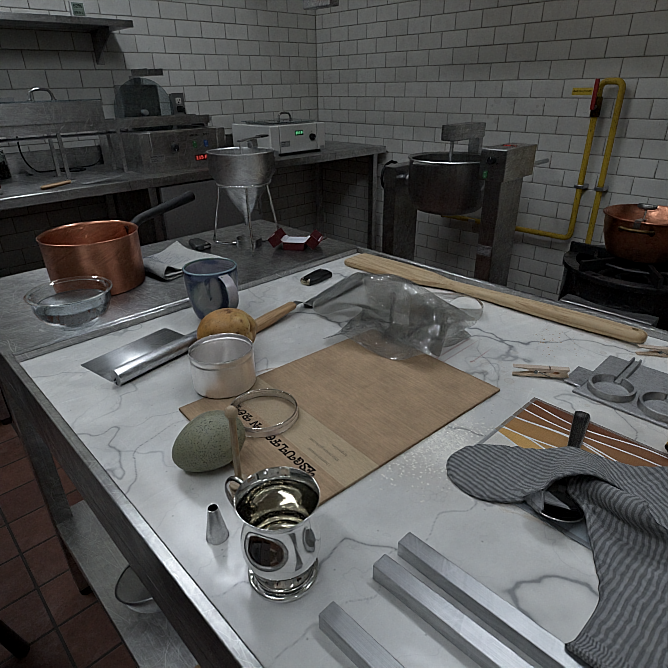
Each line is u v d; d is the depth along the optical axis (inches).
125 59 98.38
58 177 85.84
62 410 24.56
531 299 35.51
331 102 130.67
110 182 80.47
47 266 35.71
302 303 36.05
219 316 27.81
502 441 21.80
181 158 90.78
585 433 22.06
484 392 25.09
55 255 34.53
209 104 113.28
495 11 94.05
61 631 50.31
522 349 29.36
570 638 14.15
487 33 96.42
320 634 14.37
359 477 19.83
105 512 20.57
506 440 21.86
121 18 95.66
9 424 81.52
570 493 18.57
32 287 38.52
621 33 81.15
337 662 13.66
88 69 94.56
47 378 27.30
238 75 115.94
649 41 78.88
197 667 35.03
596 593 15.37
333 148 117.50
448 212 91.40
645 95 81.52
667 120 80.52
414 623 14.61
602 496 17.37
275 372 27.16
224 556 16.80
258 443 21.81
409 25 107.63
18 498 66.76
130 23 88.21
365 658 13.14
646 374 26.37
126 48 97.88
